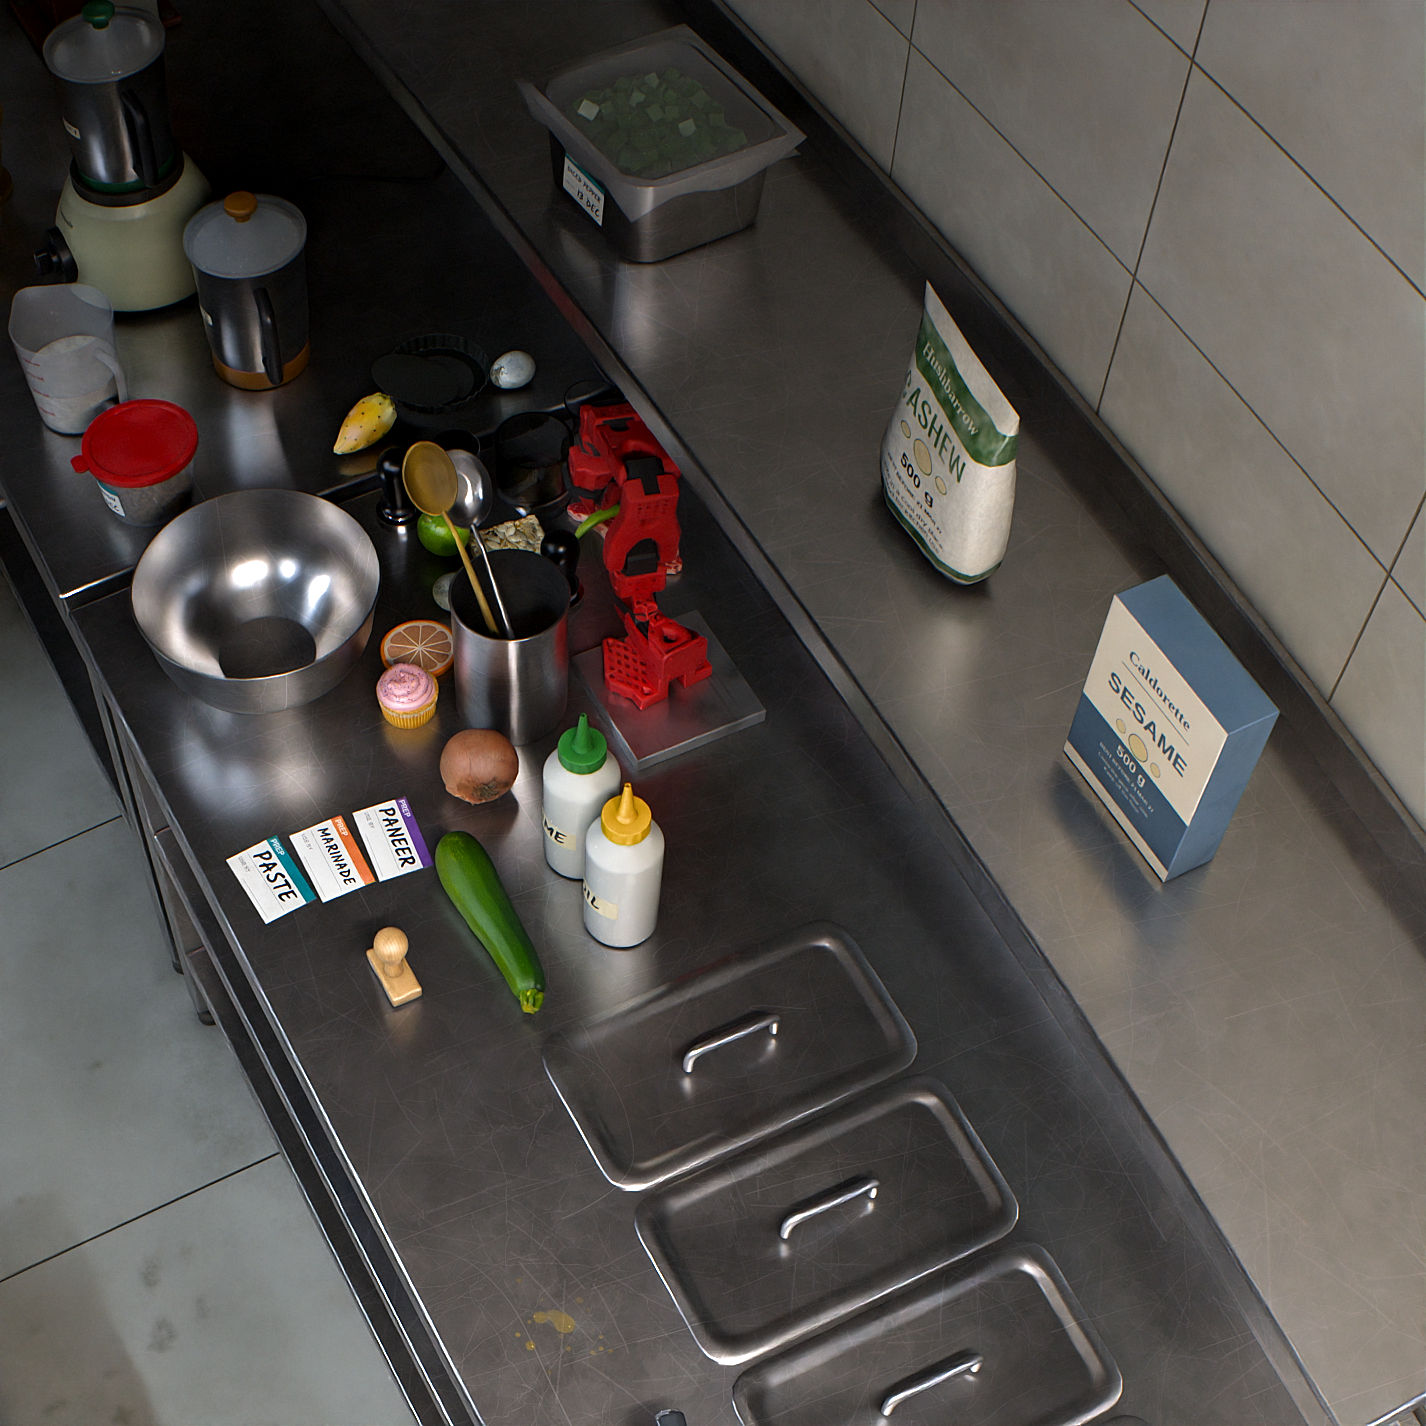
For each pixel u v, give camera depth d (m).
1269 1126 1.403
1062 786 1.492
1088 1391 1.946
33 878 3.125
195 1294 2.906
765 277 1.664
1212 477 1.471
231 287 2.197
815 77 1.678
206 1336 2.886
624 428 2.053
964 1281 1.978
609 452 2.001
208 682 2.091
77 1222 2.943
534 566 2.073
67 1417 2.852
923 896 2.118
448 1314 1.978
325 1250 2.924
